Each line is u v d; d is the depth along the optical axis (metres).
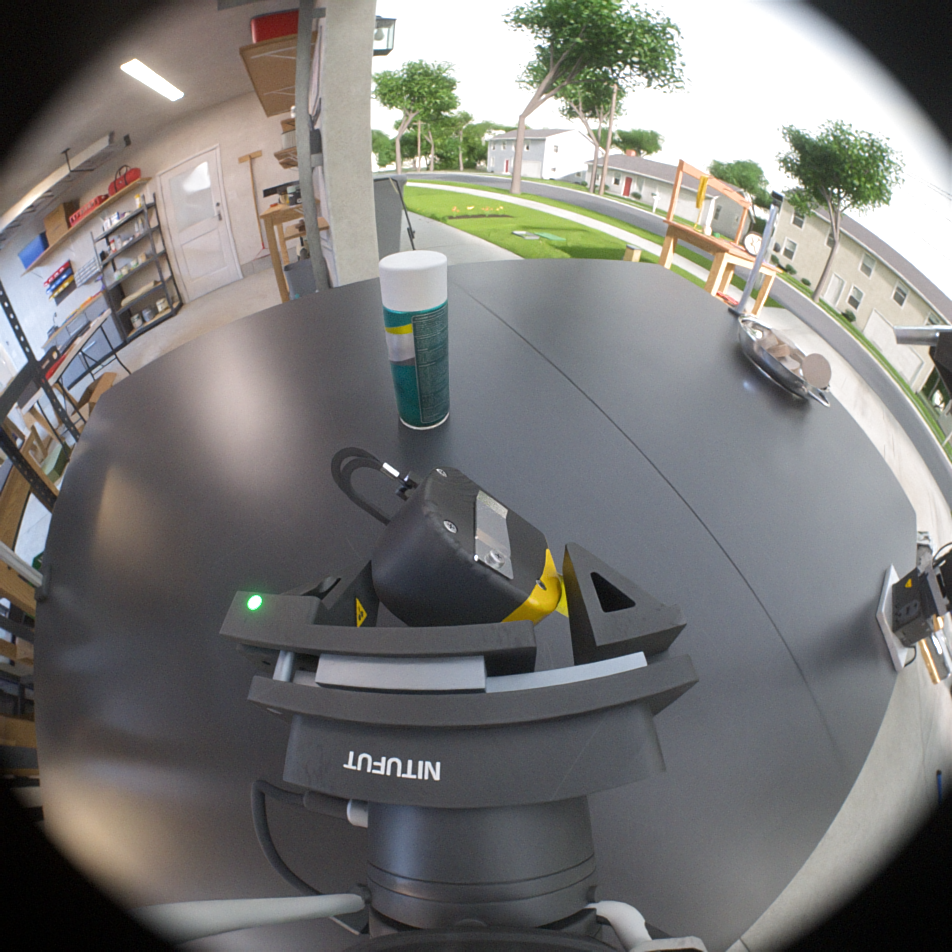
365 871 0.099
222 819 0.094
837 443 0.435
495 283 0.679
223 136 1.527
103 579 0.206
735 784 0.132
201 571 0.248
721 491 0.341
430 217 4.878
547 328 0.549
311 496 0.315
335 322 0.548
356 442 0.363
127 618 0.191
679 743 0.175
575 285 0.712
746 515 0.319
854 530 0.298
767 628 0.231
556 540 0.298
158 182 1.400
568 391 0.436
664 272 0.946
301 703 0.054
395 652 0.066
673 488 0.341
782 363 0.509
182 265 2.488
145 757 0.100
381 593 0.106
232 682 0.189
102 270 1.592
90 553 0.219
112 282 1.837
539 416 0.401
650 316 0.641
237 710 0.174
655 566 0.282
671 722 0.189
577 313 0.603
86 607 0.173
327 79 0.479
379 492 0.323
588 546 0.295
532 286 0.681
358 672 0.064
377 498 0.318
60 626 0.133
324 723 0.053
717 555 0.288
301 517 0.299
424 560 0.099
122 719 0.114
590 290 0.700
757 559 0.282
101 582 0.203
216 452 0.344
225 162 1.843
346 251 1.120
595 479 0.345
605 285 0.740
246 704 0.180
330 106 0.591
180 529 0.272
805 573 0.265
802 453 0.400
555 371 0.464
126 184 0.982
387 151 39.714
